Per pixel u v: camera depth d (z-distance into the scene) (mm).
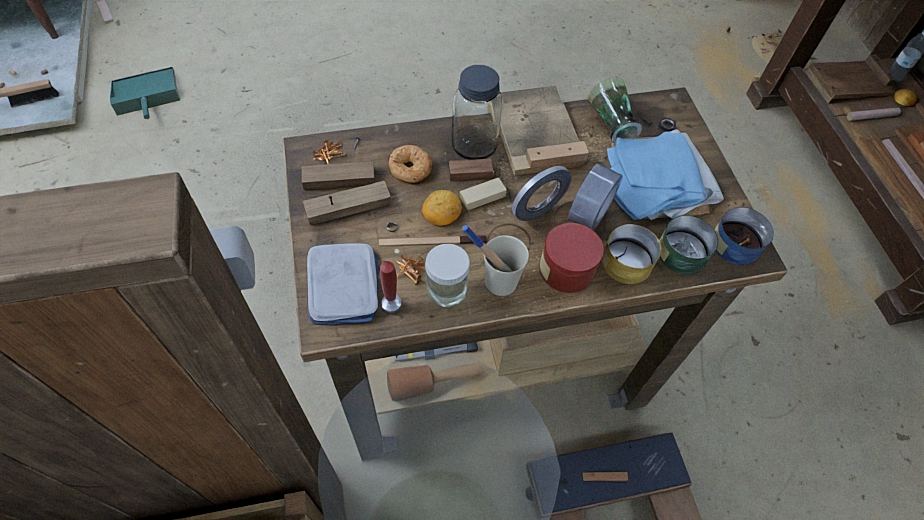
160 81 2525
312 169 1240
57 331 636
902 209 2026
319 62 2608
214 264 702
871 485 1756
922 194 2052
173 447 970
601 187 1117
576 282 1103
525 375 1713
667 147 1273
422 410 1839
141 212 591
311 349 1064
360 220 1208
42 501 1063
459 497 1713
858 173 2117
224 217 2182
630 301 1142
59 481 1004
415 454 1772
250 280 807
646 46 2716
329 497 1419
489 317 1105
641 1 2882
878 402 1887
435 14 2791
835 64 2336
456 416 1832
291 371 1892
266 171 2295
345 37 2695
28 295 577
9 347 643
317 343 1071
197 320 672
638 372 1715
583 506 1569
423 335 1089
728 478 1758
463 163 1261
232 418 919
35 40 2537
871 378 1928
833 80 2281
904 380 1927
